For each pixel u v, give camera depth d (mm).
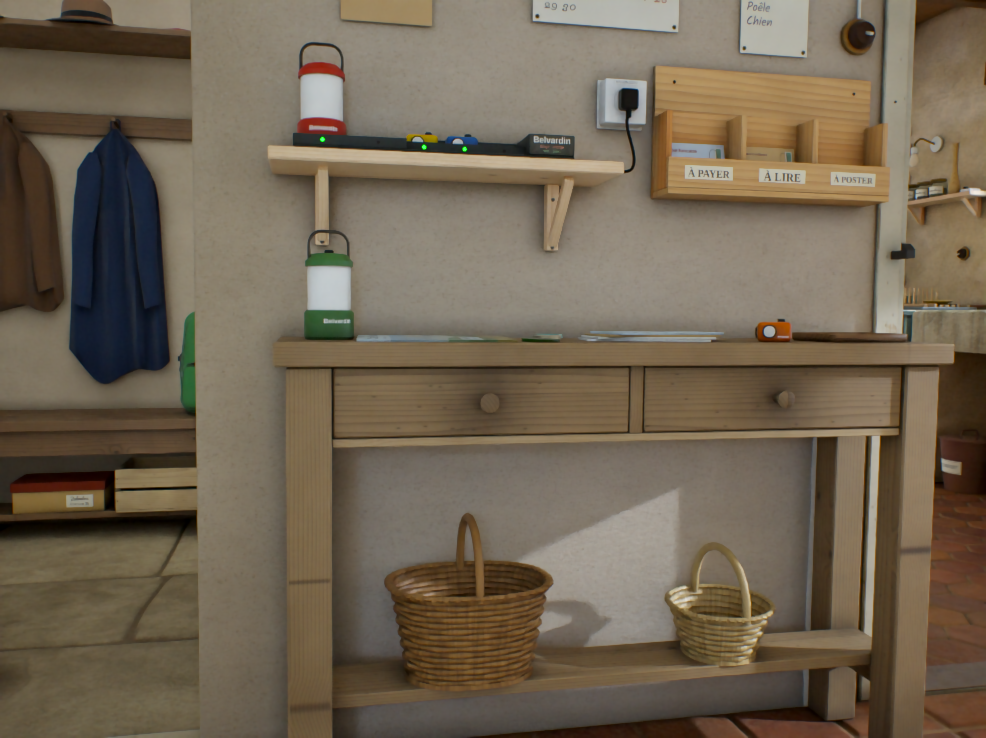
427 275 1651
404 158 1454
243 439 1602
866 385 1539
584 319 1720
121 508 3152
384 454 1658
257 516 1617
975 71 4727
